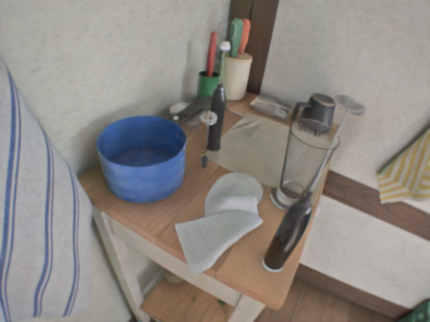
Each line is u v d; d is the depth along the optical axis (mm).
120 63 450
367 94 652
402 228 802
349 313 1086
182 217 405
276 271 346
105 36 390
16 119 226
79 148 444
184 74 663
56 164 303
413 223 770
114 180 388
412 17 486
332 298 1149
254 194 418
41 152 271
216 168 506
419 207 732
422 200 672
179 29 559
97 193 419
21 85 294
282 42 691
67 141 412
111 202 408
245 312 406
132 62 477
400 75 578
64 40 325
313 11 603
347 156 781
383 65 588
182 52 612
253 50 744
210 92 642
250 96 786
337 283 1117
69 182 335
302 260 1146
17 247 265
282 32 675
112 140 460
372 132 700
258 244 382
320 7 588
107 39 397
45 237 292
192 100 761
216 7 652
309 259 1120
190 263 344
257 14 676
